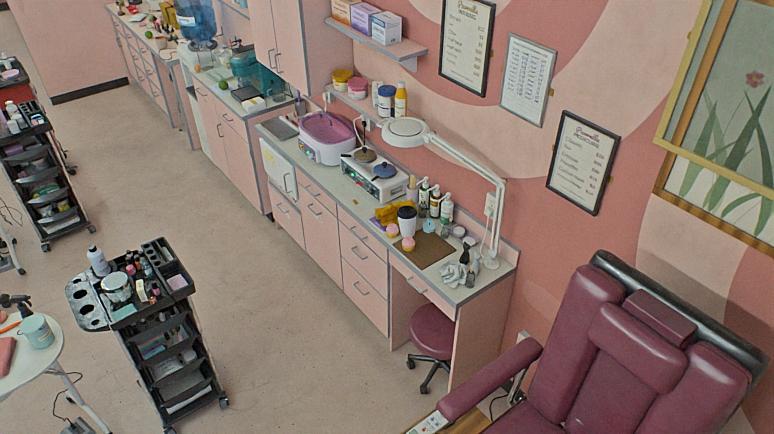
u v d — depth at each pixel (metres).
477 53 2.106
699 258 1.695
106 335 3.217
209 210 4.110
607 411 1.729
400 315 2.976
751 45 1.337
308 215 3.279
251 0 2.896
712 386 1.379
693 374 1.412
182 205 4.158
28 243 3.834
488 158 2.312
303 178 3.108
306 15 2.555
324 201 2.994
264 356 3.102
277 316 3.325
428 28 2.290
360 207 2.758
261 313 3.344
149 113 5.247
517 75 1.988
